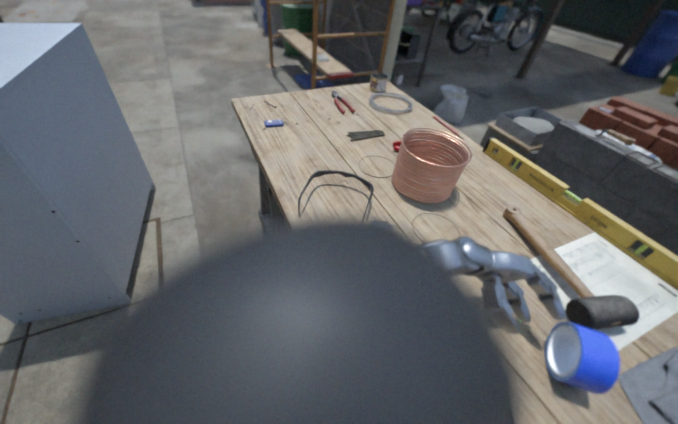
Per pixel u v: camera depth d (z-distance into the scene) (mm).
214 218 1879
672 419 455
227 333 68
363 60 3339
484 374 81
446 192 786
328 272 82
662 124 2104
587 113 2299
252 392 61
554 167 1890
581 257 694
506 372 89
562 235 743
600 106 2309
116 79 3324
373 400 64
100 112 1407
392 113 1184
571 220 785
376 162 929
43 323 1346
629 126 2093
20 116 898
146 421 61
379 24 2927
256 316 71
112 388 68
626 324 542
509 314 464
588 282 644
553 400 474
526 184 890
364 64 3340
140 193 1757
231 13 5923
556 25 6471
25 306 1272
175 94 3133
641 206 1546
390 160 942
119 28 4749
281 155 928
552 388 487
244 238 100
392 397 66
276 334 68
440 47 4998
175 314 75
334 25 3746
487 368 83
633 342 553
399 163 799
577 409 467
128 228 1529
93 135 1312
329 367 65
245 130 1035
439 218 763
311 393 62
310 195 799
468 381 76
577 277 610
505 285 543
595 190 1716
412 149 870
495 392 81
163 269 1590
